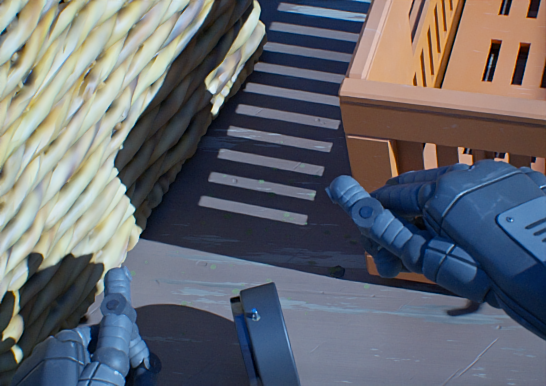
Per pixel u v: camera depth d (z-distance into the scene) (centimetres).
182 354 81.4
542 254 54.8
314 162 89.4
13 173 71.8
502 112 67.2
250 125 92.3
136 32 80.5
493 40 92.0
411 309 81.0
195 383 79.9
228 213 87.8
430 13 84.1
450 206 57.2
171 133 86.7
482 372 77.5
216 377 80.0
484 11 93.7
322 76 94.2
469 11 93.9
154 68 83.3
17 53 70.1
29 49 70.1
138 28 80.6
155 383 68.6
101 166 81.2
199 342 81.8
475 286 56.4
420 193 58.4
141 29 80.7
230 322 82.3
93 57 76.4
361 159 73.3
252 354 73.9
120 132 81.7
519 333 78.8
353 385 78.3
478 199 57.1
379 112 69.9
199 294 84.0
